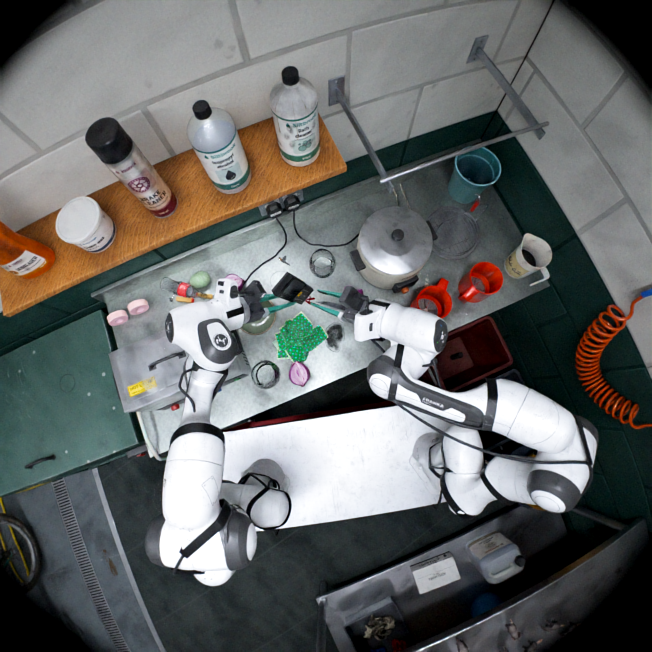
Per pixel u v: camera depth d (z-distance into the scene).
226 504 0.641
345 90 0.818
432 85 0.906
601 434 1.225
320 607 1.566
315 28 0.630
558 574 1.068
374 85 0.833
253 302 0.868
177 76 0.616
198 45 0.575
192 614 1.815
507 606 1.044
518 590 1.608
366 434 1.310
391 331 0.784
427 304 1.219
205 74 0.637
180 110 0.690
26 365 1.220
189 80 0.635
